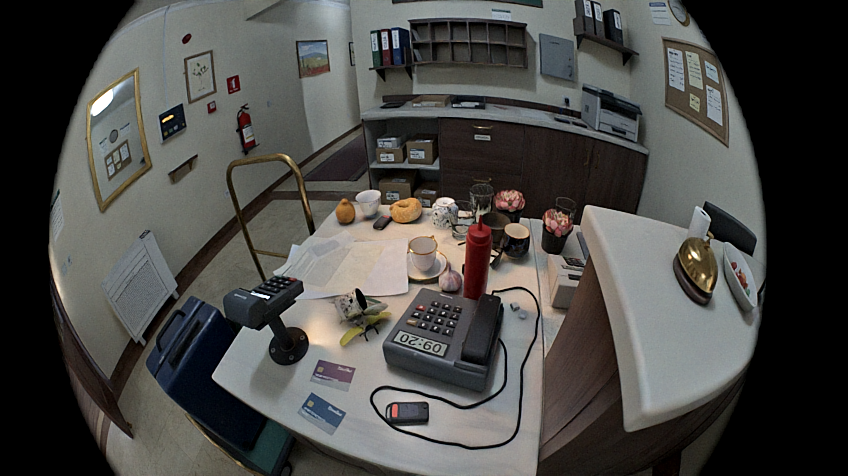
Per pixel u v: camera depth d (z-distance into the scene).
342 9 3.744
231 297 0.412
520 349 0.518
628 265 0.218
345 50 4.280
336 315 0.632
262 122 2.844
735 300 0.115
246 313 0.393
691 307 0.152
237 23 1.835
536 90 1.861
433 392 0.469
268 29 2.355
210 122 2.053
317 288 0.704
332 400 0.463
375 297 0.671
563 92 1.778
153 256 1.485
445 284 0.645
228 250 2.299
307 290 0.702
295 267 0.779
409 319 0.543
